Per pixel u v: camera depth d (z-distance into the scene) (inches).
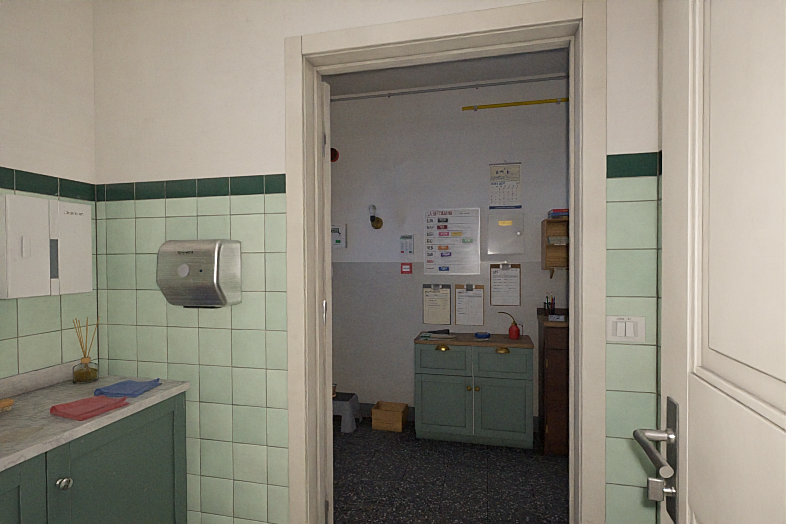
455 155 123.98
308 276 59.63
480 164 122.34
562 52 105.29
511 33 52.62
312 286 60.99
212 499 63.31
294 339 59.00
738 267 18.83
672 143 25.83
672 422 25.48
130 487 52.44
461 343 110.45
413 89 126.59
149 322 65.45
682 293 24.36
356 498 87.10
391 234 128.92
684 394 24.10
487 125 121.69
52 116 60.76
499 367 108.81
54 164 61.03
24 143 57.08
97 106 67.08
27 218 52.76
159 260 57.32
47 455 42.27
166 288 57.44
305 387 59.11
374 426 122.28
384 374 130.17
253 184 60.82
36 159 58.59
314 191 61.76
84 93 65.60
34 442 40.98
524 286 120.02
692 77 23.39
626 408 49.79
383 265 129.67
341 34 56.64
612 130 49.63
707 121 22.34
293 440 59.29
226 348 62.32
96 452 47.89
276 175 59.95
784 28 15.66
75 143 64.15
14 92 55.88
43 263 54.65
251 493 61.75
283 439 60.39
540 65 112.32
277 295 60.22
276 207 60.03
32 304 58.08
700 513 22.13
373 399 131.14
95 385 59.63
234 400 62.15
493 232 119.16
